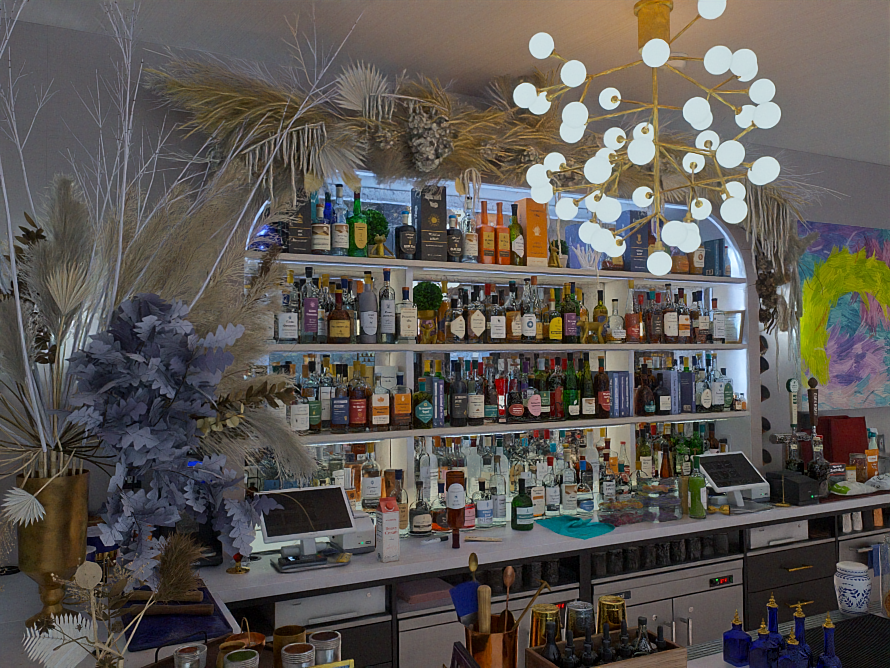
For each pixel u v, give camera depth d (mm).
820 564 3834
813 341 4799
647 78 3572
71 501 2180
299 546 2866
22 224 2880
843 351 4926
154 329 2137
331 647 1629
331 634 1687
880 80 3628
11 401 2842
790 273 4327
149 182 3090
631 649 1713
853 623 2105
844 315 4943
